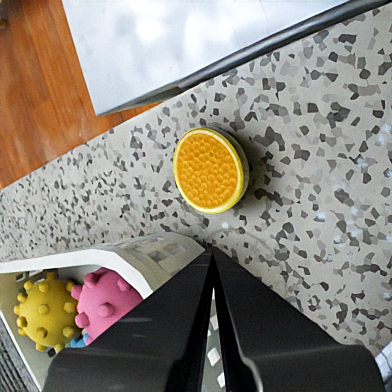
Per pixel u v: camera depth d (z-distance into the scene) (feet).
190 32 1.230
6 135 7.081
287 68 0.549
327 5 0.951
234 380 0.318
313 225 0.604
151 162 0.769
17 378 2.600
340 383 0.183
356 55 0.484
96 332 0.712
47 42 5.537
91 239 0.975
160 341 0.257
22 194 1.130
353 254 0.576
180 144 0.642
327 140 0.549
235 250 0.712
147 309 0.297
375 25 0.455
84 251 0.641
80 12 1.495
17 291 1.047
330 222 0.585
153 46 1.335
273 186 0.626
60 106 5.784
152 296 0.316
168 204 0.776
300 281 0.649
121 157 0.816
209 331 0.662
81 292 0.752
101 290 0.714
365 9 0.677
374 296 0.574
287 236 0.638
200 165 0.627
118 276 0.728
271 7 1.045
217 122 0.651
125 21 1.373
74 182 0.944
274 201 0.633
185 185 0.662
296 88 0.551
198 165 0.631
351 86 0.503
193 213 0.745
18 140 6.847
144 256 0.646
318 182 0.577
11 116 6.769
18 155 7.002
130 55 1.410
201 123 0.671
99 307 0.685
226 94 0.624
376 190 0.526
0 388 2.866
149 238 0.747
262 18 1.073
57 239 1.080
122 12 1.368
